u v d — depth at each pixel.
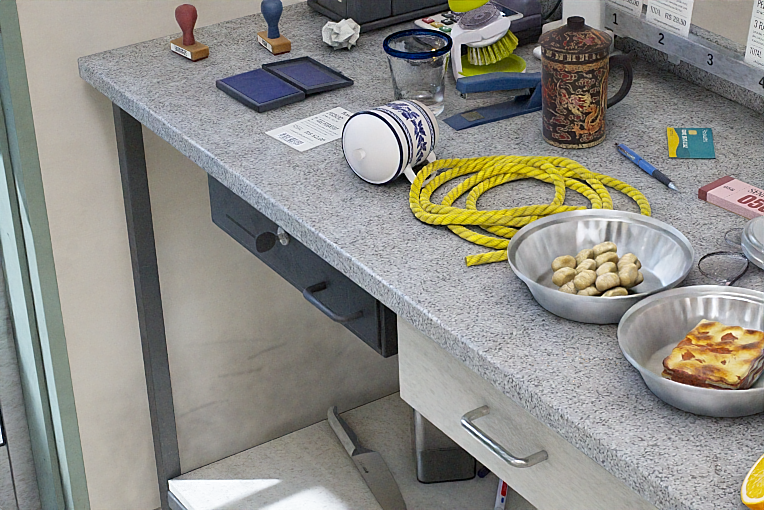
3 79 2.347
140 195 2.416
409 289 1.729
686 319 1.619
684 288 1.621
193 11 2.287
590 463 1.564
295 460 2.678
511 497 2.573
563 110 1.989
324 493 2.599
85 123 2.426
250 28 2.407
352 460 2.673
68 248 2.490
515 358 1.605
